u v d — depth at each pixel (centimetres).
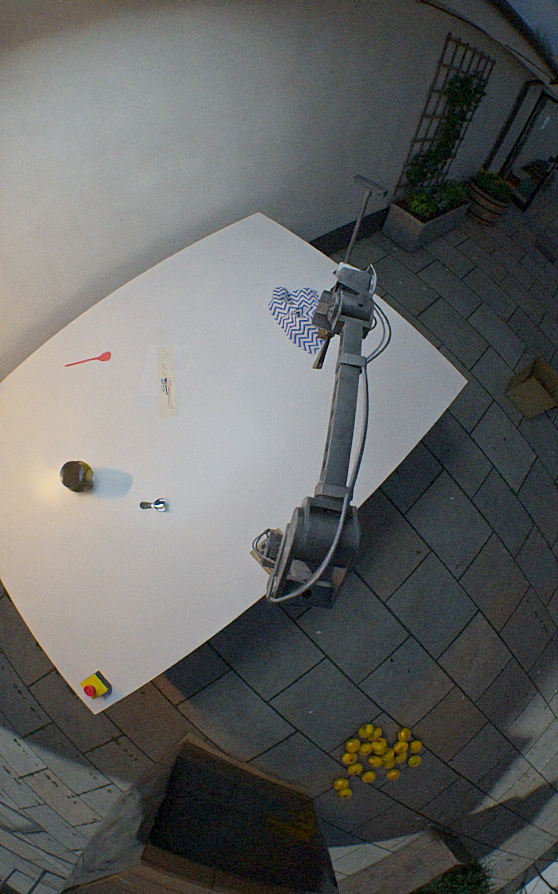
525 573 157.9
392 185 195.0
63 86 42.8
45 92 41.1
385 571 162.6
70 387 105.6
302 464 98.1
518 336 216.4
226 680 143.7
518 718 121.2
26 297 98.6
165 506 93.2
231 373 107.2
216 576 87.8
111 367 107.9
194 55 54.1
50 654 77.2
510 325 219.7
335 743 129.3
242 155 108.2
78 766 115.8
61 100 46.8
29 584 84.3
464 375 201.4
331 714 136.3
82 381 106.3
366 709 136.5
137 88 57.3
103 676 76.0
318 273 122.3
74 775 112.2
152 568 88.0
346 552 35.3
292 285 119.8
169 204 110.6
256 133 100.3
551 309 232.5
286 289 115.9
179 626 82.9
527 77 99.1
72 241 95.0
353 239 102.2
